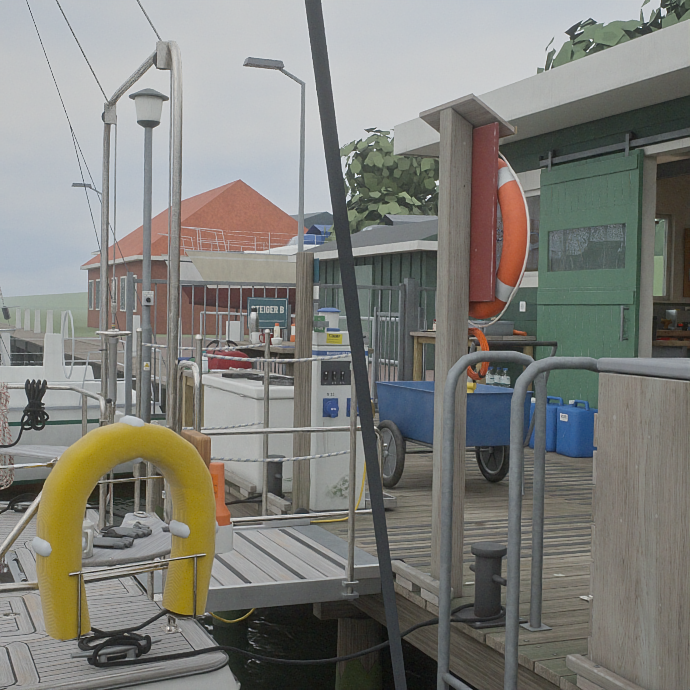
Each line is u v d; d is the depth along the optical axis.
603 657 2.964
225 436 6.591
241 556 4.502
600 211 8.152
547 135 8.943
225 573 4.208
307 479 5.270
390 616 0.596
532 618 3.545
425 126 9.643
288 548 4.668
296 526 5.124
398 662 0.615
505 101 8.354
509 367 9.477
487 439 5.957
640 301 7.846
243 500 5.717
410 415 6.222
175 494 2.990
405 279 10.140
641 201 7.746
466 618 3.564
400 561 4.143
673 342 8.231
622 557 2.887
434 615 3.932
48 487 2.750
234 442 6.410
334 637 6.857
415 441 6.200
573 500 6.009
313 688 5.927
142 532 3.295
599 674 2.901
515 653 3.033
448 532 3.403
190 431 3.375
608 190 8.060
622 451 2.890
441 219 3.898
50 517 2.717
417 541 4.859
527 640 3.414
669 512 2.711
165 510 3.682
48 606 2.751
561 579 4.215
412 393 6.179
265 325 9.624
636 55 6.855
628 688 2.787
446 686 3.420
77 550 2.746
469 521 5.335
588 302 8.268
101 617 3.584
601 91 7.198
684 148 7.421
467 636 3.701
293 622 7.168
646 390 2.798
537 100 7.930
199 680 3.082
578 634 3.494
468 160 3.865
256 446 6.028
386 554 0.575
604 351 8.095
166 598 3.001
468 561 4.481
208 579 2.995
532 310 9.138
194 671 3.065
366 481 6.542
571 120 8.369
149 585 3.841
